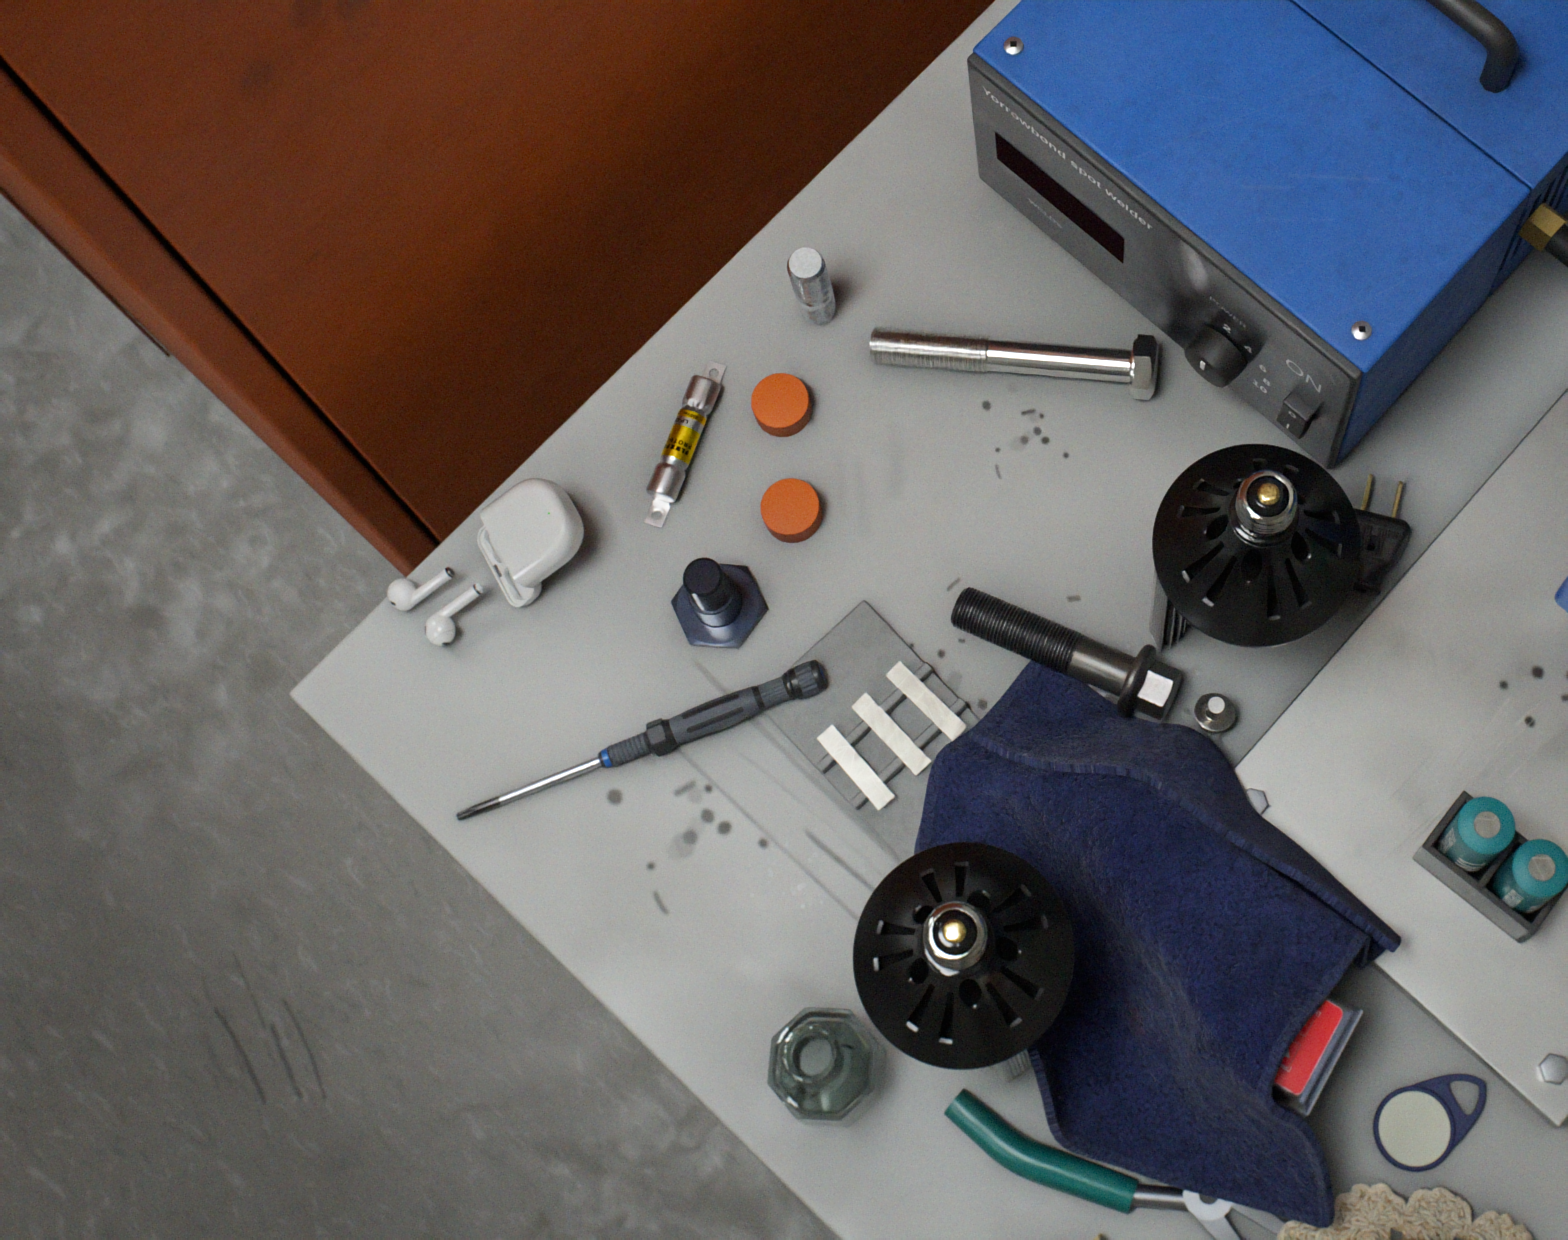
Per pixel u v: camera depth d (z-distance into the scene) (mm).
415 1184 1741
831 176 1138
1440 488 1088
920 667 1048
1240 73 1014
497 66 1001
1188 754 1008
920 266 1123
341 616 1880
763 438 1095
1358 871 1020
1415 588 1061
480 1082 1764
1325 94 1011
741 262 1124
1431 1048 1007
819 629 1066
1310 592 947
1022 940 894
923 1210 986
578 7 1021
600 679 1058
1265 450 974
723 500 1085
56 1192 1738
